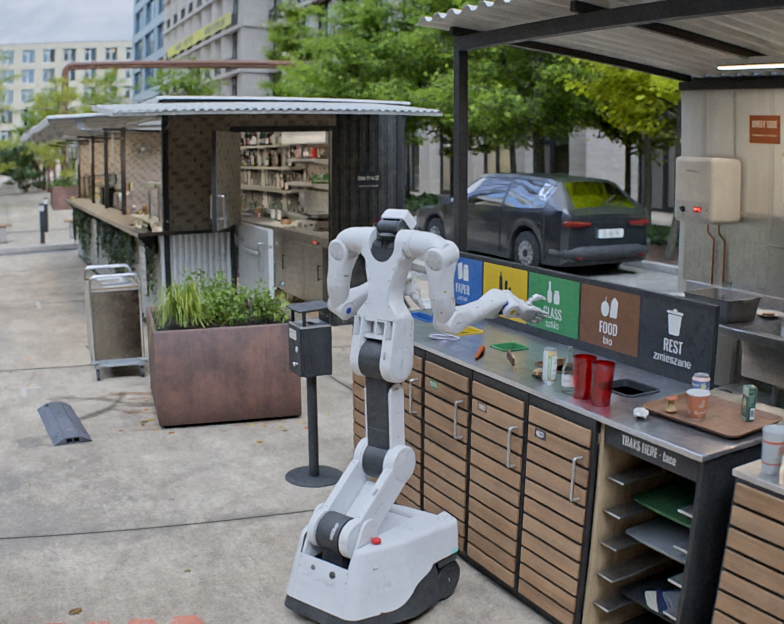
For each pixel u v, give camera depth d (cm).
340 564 313.5
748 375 446.1
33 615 306.8
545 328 399.4
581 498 290.5
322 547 316.6
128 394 635.7
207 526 407.4
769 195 488.8
